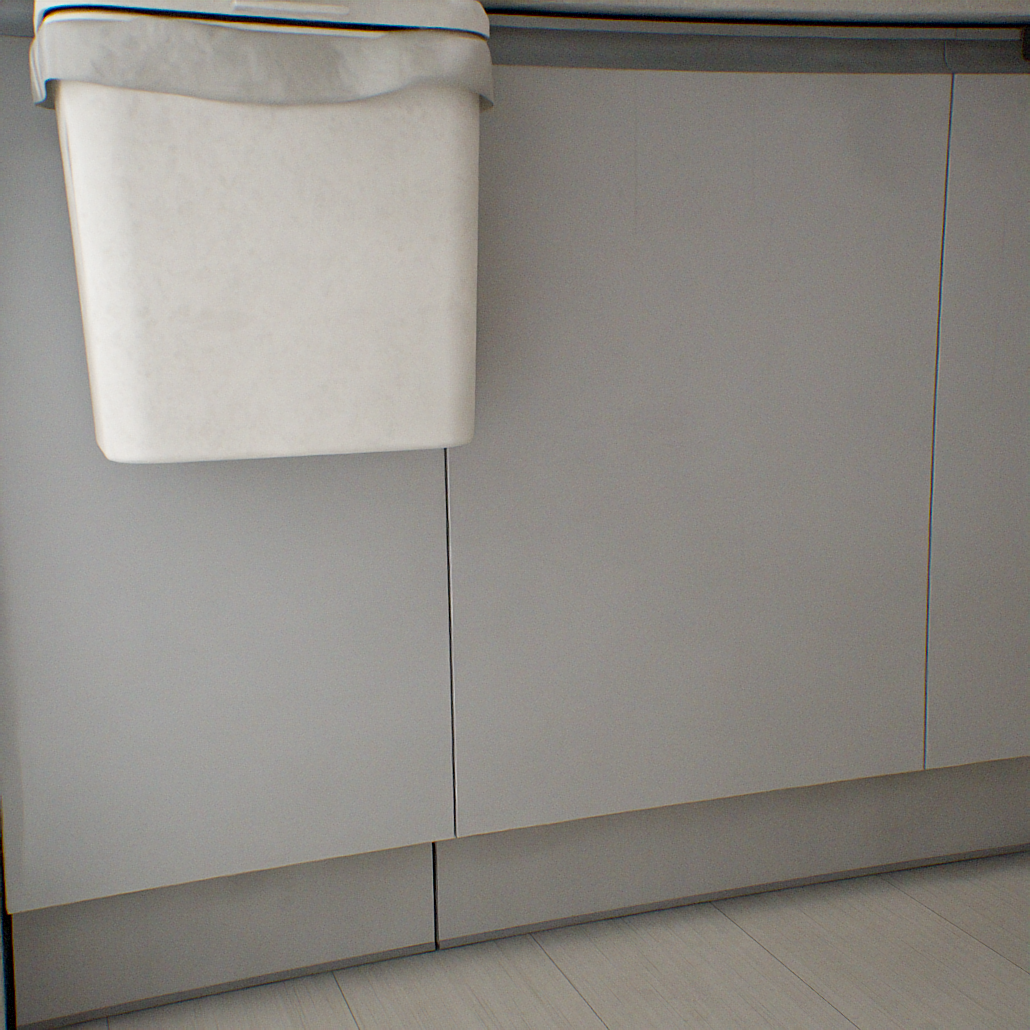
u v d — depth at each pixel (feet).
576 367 3.733
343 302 2.919
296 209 2.852
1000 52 4.078
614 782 3.964
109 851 3.506
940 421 4.149
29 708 3.389
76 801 3.460
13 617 3.345
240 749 3.578
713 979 3.892
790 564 4.052
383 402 2.988
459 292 3.006
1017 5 3.939
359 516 3.591
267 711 3.587
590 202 3.677
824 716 4.170
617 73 3.649
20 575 3.335
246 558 3.509
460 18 2.878
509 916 4.156
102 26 2.670
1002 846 4.737
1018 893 4.443
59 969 3.729
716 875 4.380
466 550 3.705
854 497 4.090
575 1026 3.655
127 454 2.848
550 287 3.674
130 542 3.408
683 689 3.995
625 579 3.879
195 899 3.823
